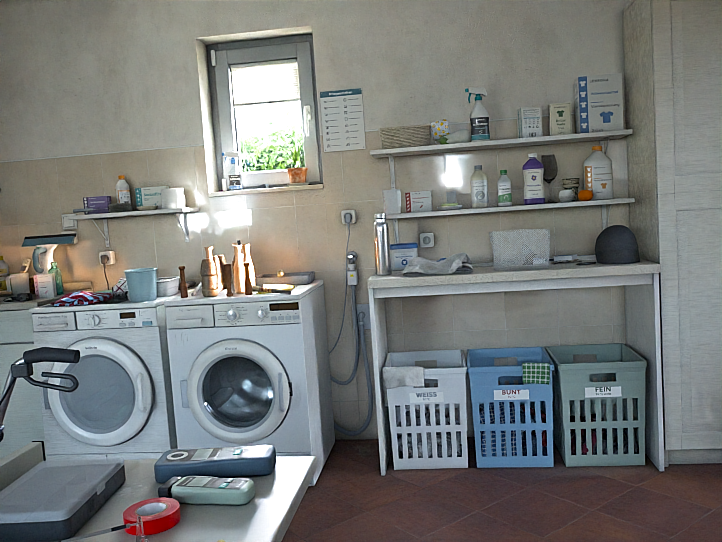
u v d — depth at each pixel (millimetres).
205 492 954
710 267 2768
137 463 1144
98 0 3457
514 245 3011
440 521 2531
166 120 3471
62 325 2956
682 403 2841
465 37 3240
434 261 3134
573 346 3259
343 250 3416
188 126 3459
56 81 3528
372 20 3289
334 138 3363
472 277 2839
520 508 2593
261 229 3461
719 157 2723
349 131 3350
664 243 2781
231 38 3466
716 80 2697
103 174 3543
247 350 2823
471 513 2579
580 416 3224
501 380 3317
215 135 3598
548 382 2895
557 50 3191
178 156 3481
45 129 3561
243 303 2852
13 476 1061
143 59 3456
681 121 2731
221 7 3378
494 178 3285
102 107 3509
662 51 2712
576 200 3176
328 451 3243
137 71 3466
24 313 3132
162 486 980
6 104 3576
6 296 3496
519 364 3297
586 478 2825
